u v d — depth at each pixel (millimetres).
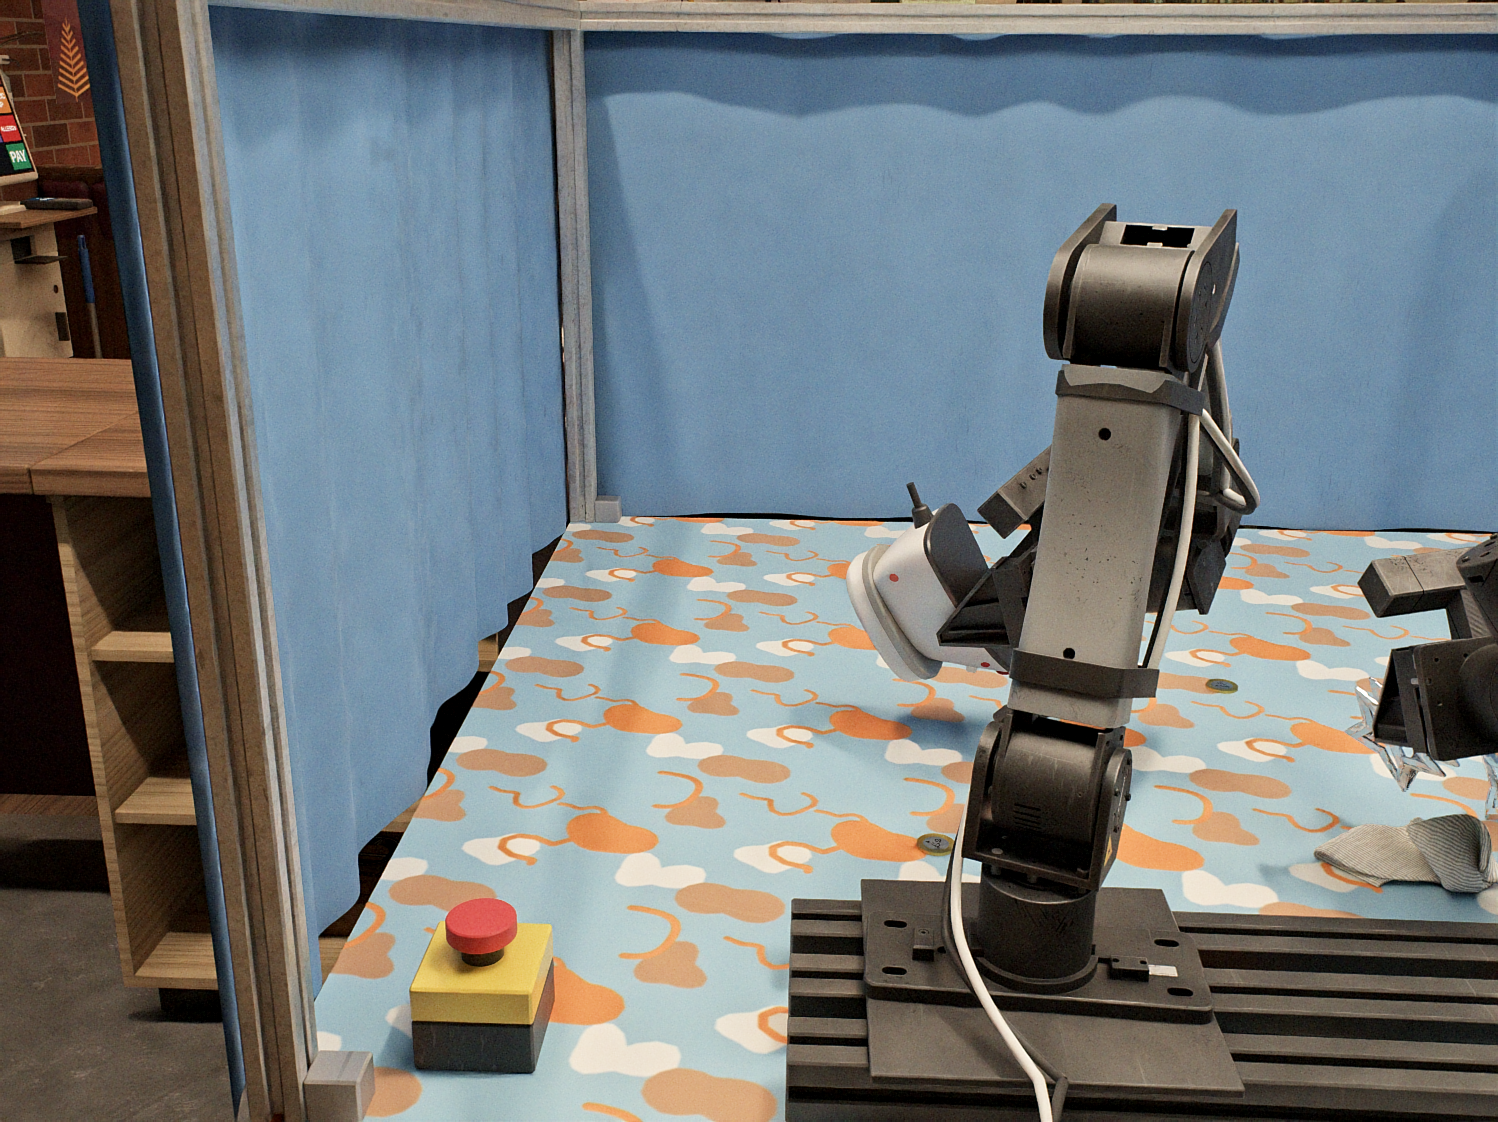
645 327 1744
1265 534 1769
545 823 1096
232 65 775
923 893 923
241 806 736
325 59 929
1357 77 1629
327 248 945
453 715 2509
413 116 1140
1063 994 810
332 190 948
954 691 1327
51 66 4703
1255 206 1685
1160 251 788
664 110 1664
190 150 626
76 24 4850
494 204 1412
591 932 962
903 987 816
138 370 662
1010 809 804
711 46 1645
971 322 1741
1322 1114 782
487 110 1380
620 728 1249
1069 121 1660
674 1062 840
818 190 1698
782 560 1664
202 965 2295
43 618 2717
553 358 1684
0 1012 2355
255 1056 777
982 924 828
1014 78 1644
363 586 1030
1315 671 1379
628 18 1605
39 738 2799
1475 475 1769
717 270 1729
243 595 692
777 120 1676
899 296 1728
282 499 865
